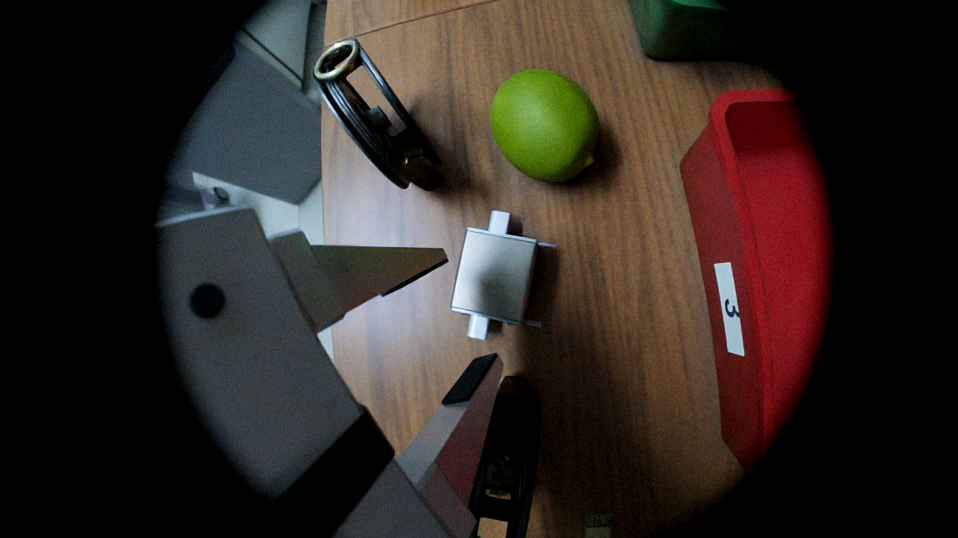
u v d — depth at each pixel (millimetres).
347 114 136
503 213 188
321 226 1198
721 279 153
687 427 177
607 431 184
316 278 77
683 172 182
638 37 204
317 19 1314
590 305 192
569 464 185
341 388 60
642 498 176
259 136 853
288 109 865
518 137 154
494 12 220
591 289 193
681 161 184
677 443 177
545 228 200
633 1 191
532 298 197
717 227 152
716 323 168
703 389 178
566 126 144
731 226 138
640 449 180
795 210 177
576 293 194
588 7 211
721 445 173
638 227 193
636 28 199
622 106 201
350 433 57
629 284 191
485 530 187
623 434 182
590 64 207
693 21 154
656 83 199
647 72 201
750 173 183
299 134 966
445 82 219
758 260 122
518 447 185
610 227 195
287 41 1131
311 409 54
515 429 191
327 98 133
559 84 146
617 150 199
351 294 87
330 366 60
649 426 181
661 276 188
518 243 172
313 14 1323
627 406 184
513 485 174
